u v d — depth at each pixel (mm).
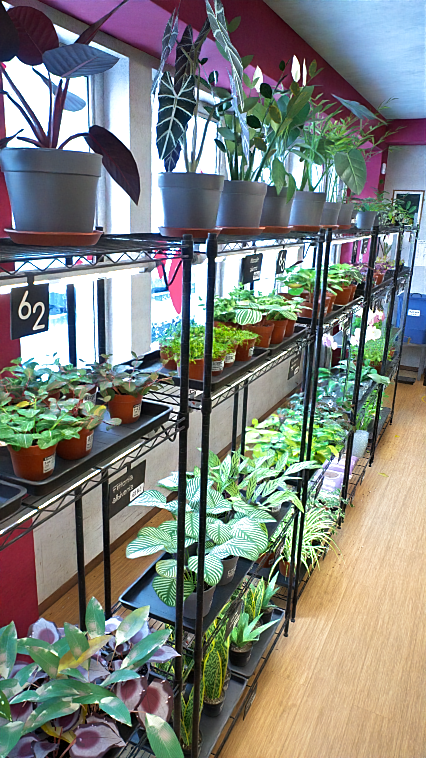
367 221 3294
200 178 1331
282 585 2670
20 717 1165
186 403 1226
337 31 3248
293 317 1772
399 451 4598
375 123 5634
